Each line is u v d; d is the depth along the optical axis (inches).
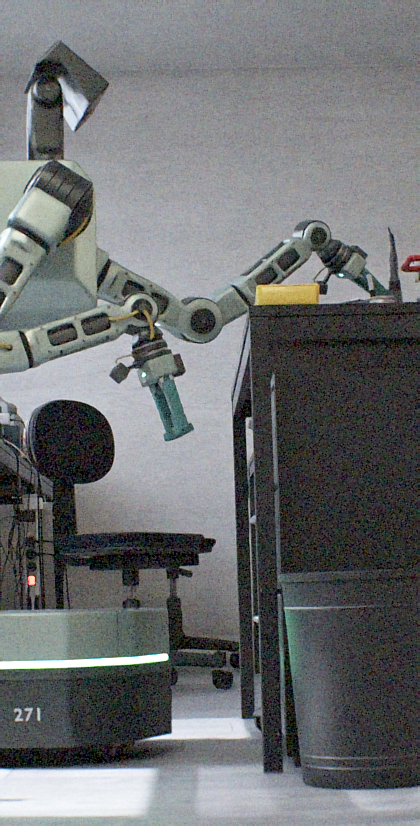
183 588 261.54
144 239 268.39
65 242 105.15
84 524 262.51
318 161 270.56
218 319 126.36
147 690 105.28
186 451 264.25
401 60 270.59
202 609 261.19
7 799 84.56
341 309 97.93
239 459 138.96
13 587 261.06
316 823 73.05
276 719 94.92
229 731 124.53
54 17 244.88
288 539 98.16
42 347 102.59
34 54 261.96
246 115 271.32
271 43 260.69
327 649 85.78
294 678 88.47
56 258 108.40
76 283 108.65
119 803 82.35
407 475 98.76
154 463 263.92
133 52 263.10
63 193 103.79
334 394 99.28
